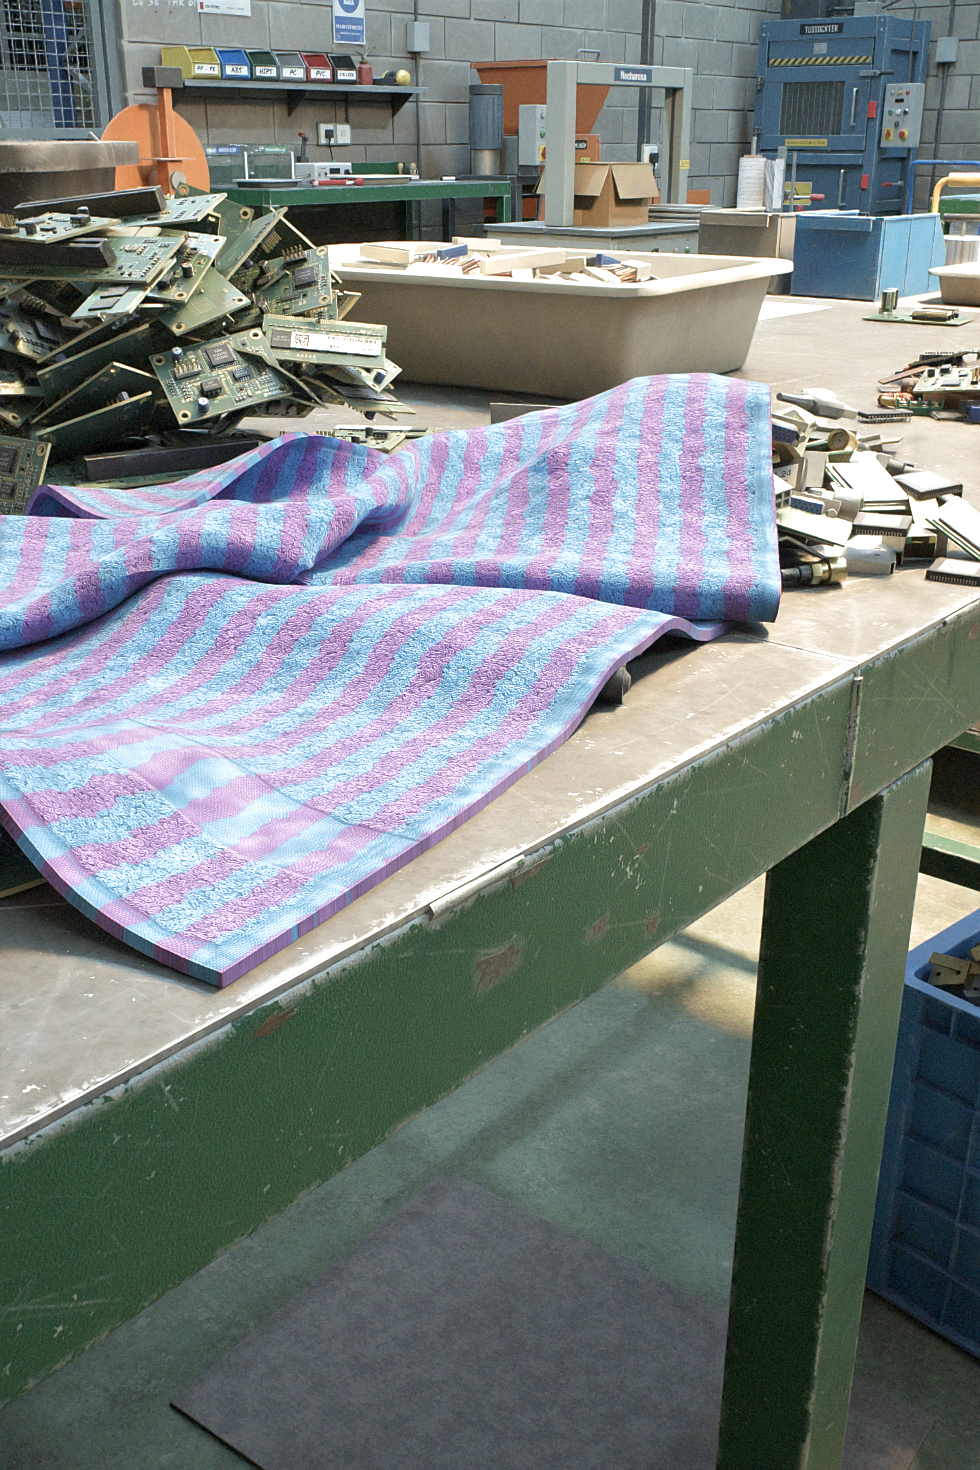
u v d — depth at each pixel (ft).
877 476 2.305
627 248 16.776
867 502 2.245
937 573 2.071
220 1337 4.543
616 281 3.612
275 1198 1.146
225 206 2.756
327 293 2.622
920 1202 4.442
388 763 1.432
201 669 1.656
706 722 1.571
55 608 1.709
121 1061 0.994
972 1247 4.377
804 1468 2.392
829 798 1.783
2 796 1.168
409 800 1.352
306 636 1.673
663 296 3.405
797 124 31.971
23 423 2.489
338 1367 4.411
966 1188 4.323
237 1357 4.447
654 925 1.516
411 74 23.944
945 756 8.811
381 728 1.517
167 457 2.421
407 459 2.158
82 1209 0.988
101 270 2.333
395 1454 4.120
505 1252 4.867
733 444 2.118
